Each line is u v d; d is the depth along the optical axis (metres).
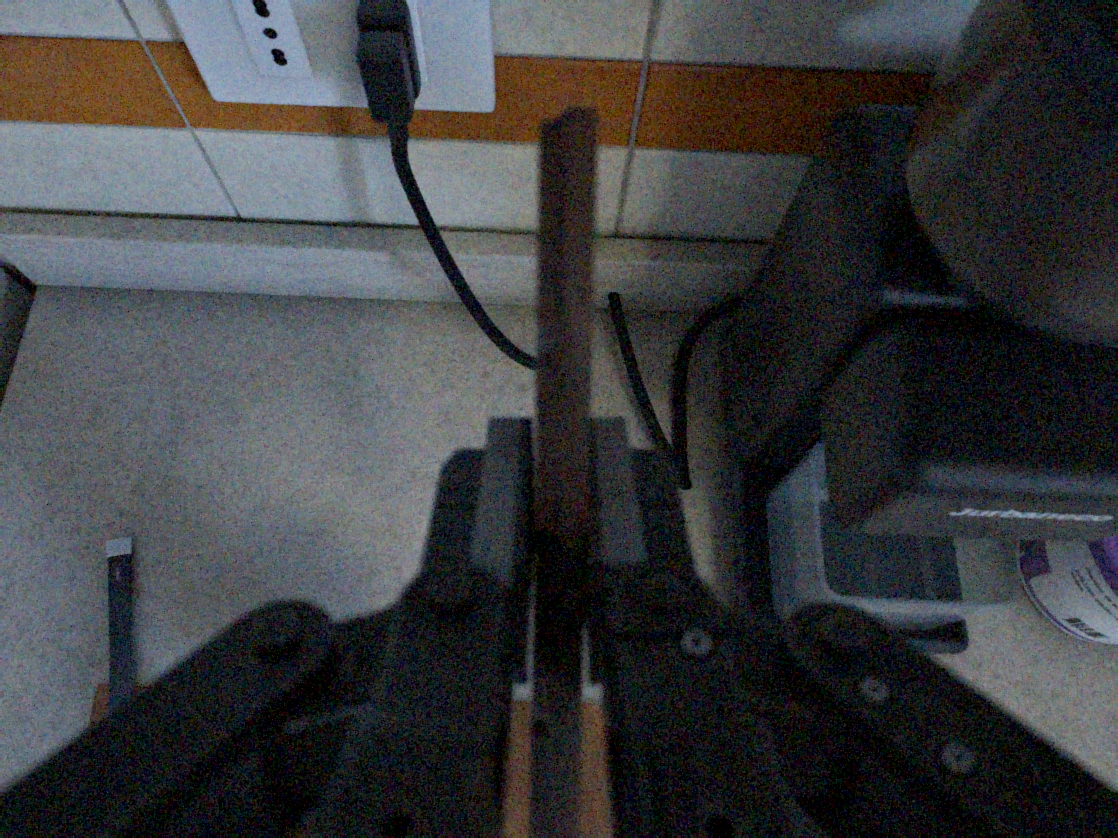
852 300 0.261
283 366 0.447
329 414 0.437
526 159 0.374
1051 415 0.237
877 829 0.088
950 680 0.081
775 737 0.087
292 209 0.417
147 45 0.321
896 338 0.247
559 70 0.324
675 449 0.429
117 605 0.392
